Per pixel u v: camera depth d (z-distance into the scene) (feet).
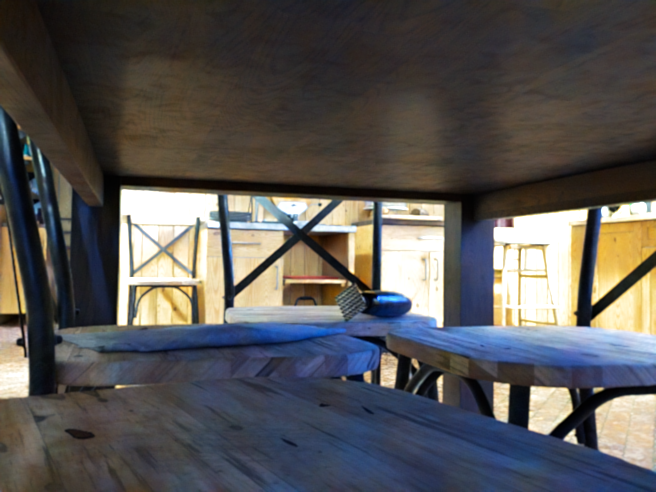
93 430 1.312
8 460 1.112
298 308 4.891
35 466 1.081
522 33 1.439
